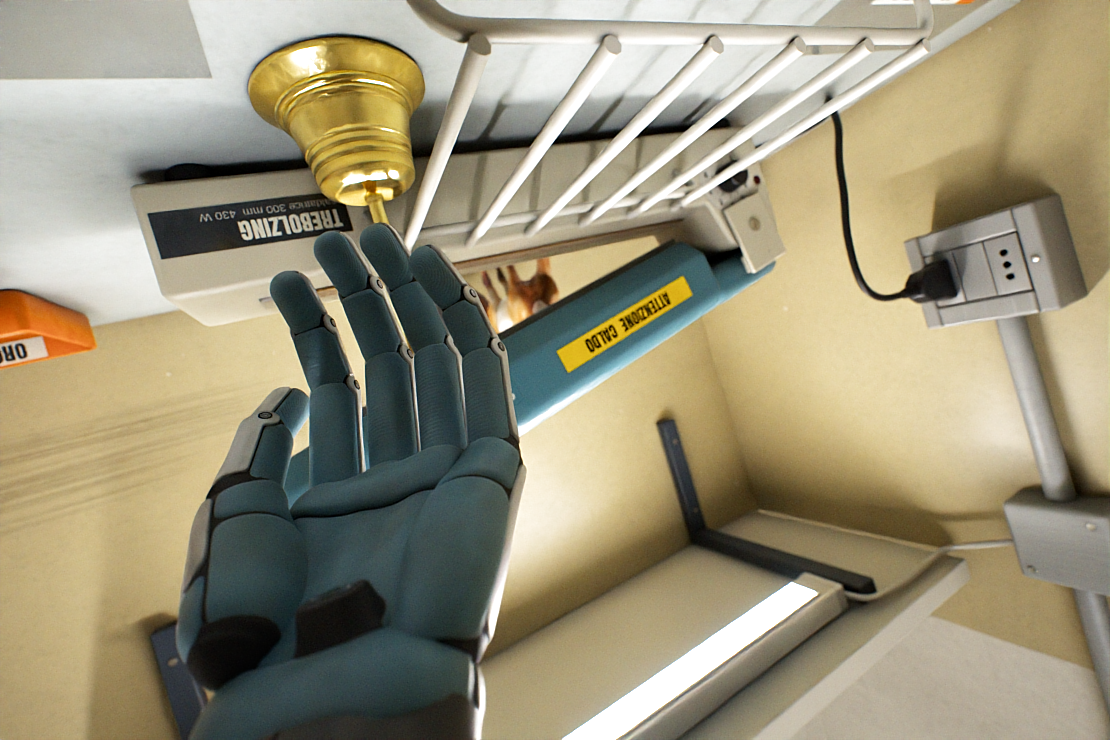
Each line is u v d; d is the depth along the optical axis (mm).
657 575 659
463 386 180
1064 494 417
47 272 330
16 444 443
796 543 634
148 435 482
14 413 444
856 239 533
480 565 110
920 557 530
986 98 409
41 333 350
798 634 453
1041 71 377
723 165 399
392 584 115
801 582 506
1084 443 413
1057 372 416
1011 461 462
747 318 697
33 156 218
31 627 434
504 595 605
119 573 462
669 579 639
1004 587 497
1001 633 511
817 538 630
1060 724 485
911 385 524
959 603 541
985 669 535
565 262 691
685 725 395
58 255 312
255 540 125
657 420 724
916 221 478
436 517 120
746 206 407
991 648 524
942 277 415
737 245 409
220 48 191
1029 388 417
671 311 373
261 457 155
